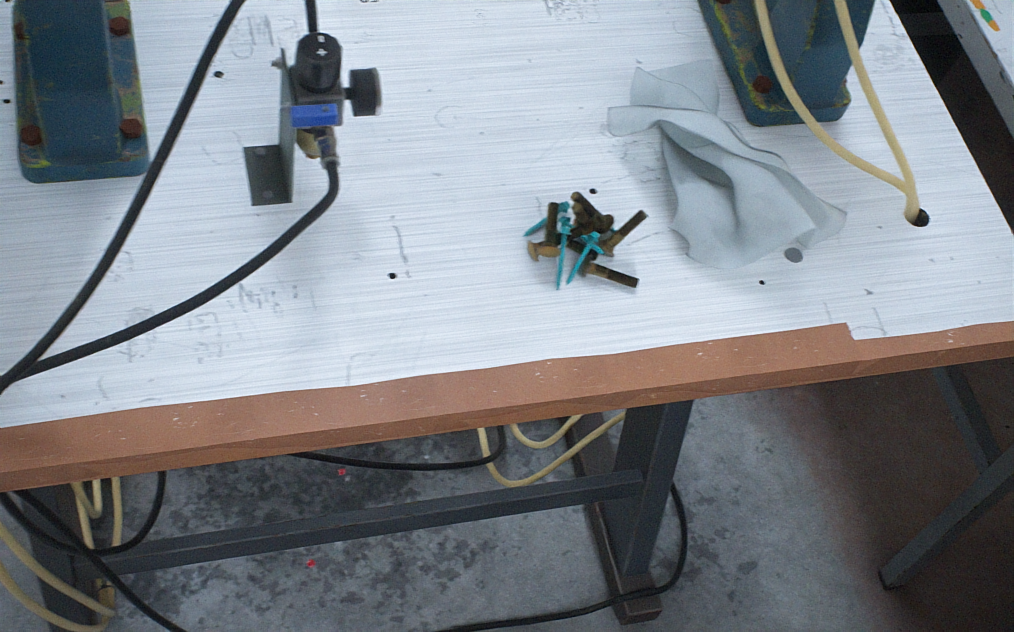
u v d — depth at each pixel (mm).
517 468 1989
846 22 1253
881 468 2097
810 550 1995
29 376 1048
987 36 1525
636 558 1838
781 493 2041
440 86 1361
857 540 2018
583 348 1212
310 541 1640
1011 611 1995
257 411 1121
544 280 1247
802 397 2147
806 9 1304
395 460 1963
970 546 2045
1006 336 1302
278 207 1242
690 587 1929
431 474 1960
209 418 1110
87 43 1103
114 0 1305
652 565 1938
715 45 1463
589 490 1712
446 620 1840
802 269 1307
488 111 1353
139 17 1344
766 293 1283
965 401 1742
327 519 1625
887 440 2128
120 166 1213
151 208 1218
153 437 1092
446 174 1298
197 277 1185
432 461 1972
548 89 1384
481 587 1875
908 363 1290
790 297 1285
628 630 1876
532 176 1315
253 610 1802
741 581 1948
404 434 1162
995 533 2066
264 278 1196
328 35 1139
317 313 1185
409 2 1420
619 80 1408
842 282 1306
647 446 1705
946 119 1459
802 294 1289
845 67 1354
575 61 1413
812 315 1277
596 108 1380
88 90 1131
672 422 1654
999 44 1520
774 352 1245
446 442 1993
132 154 1208
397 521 1650
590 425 1993
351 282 1209
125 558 1557
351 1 1407
